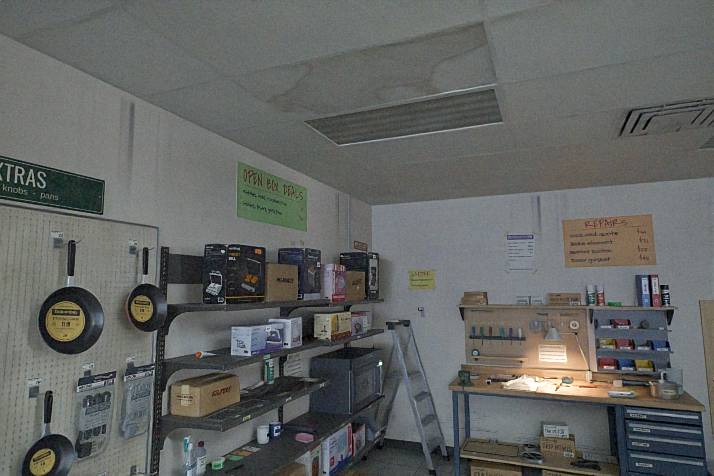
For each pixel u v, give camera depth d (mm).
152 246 2444
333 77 2231
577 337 4458
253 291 2612
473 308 5020
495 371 4857
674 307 4120
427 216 5353
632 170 4052
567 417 4585
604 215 4641
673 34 1886
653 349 4240
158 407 2435
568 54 2033
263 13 1709
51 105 2010
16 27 1803
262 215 3442
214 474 2591
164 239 2556
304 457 3126
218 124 2845
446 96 2452
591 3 1677
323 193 4426
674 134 3109
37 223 1903
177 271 2614
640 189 4543
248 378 3194
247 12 1703
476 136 3106
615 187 4629
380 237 5554
